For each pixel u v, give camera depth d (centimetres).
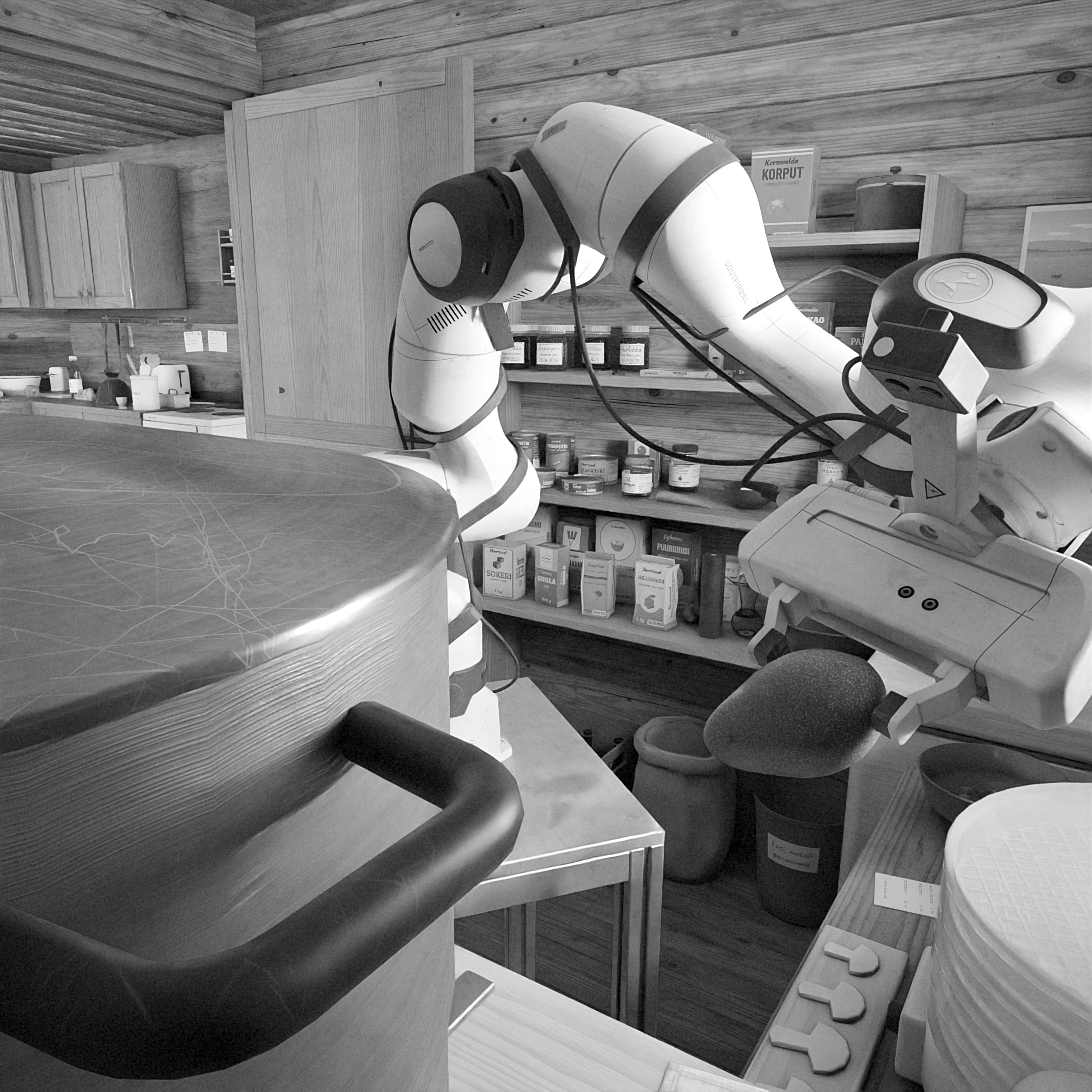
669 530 226.3
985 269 54.3
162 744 11.2
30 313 539.3
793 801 225.6
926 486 48.4
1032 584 45.1
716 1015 183.1
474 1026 61.5
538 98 232.1
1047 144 175.1
